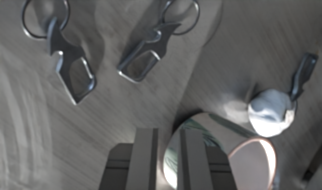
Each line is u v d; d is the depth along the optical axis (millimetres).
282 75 452
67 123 302
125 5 302
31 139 288
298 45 454
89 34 291
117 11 299
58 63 280
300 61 466
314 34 466
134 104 336
